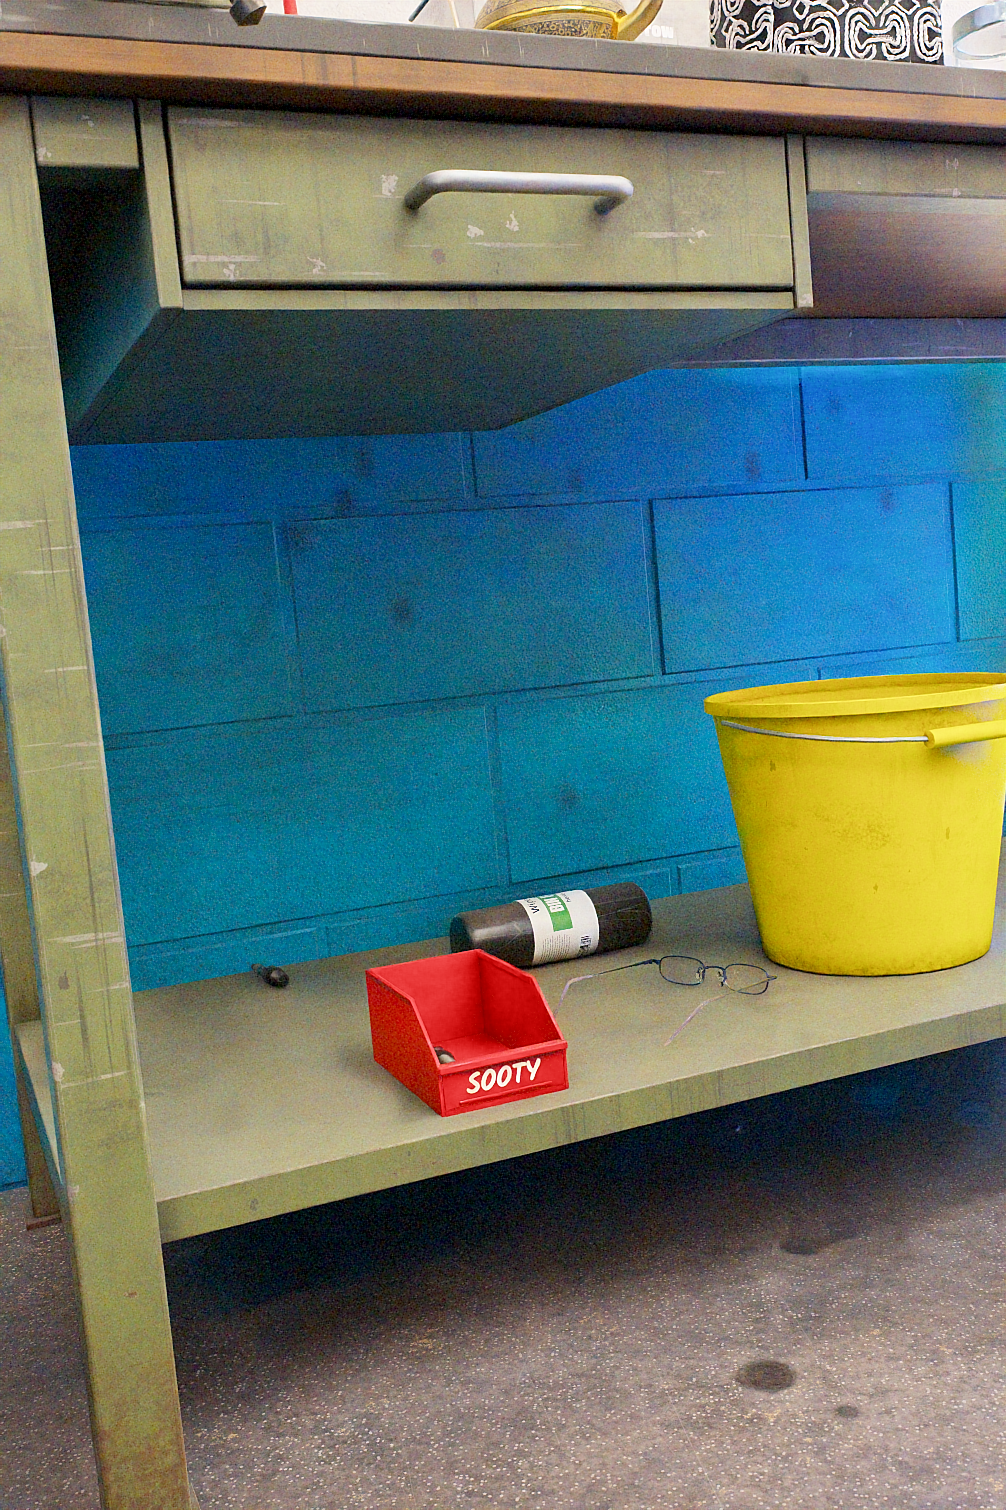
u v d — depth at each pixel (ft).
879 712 3.941
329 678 5.179
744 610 5.832
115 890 2.740
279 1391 3.426
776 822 4.200
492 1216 4.310
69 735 2.689
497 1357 3.495
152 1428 2.828
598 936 4.622
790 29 3.321
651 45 2.958
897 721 3.968
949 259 4.679
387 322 3.016
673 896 5.518
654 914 5.235
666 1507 2.864
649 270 3.092
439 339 3.252
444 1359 3.507
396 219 2.868
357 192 2.834
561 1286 3.830
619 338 3.437
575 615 5.542
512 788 5.484
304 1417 3.304
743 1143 4.706
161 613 4.935
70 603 2.676
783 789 4.144
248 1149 3.219
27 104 2.599
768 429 5.829
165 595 4.937
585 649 5.568
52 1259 4.278
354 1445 3.174
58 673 2.675
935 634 6.214
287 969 4.884
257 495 5.039
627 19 3.236
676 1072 3.485
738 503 5.792
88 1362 2.779
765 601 5.869
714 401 5.725
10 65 2.491
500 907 4.568
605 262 3.051
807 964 4.257
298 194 2.789
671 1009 4.018
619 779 5.659
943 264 4.747
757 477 5.822
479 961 3.880
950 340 5.747
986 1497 2.808
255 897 5.118
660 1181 4.459
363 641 5.219
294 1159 3.134
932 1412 3.108
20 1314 3.941
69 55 2.527
